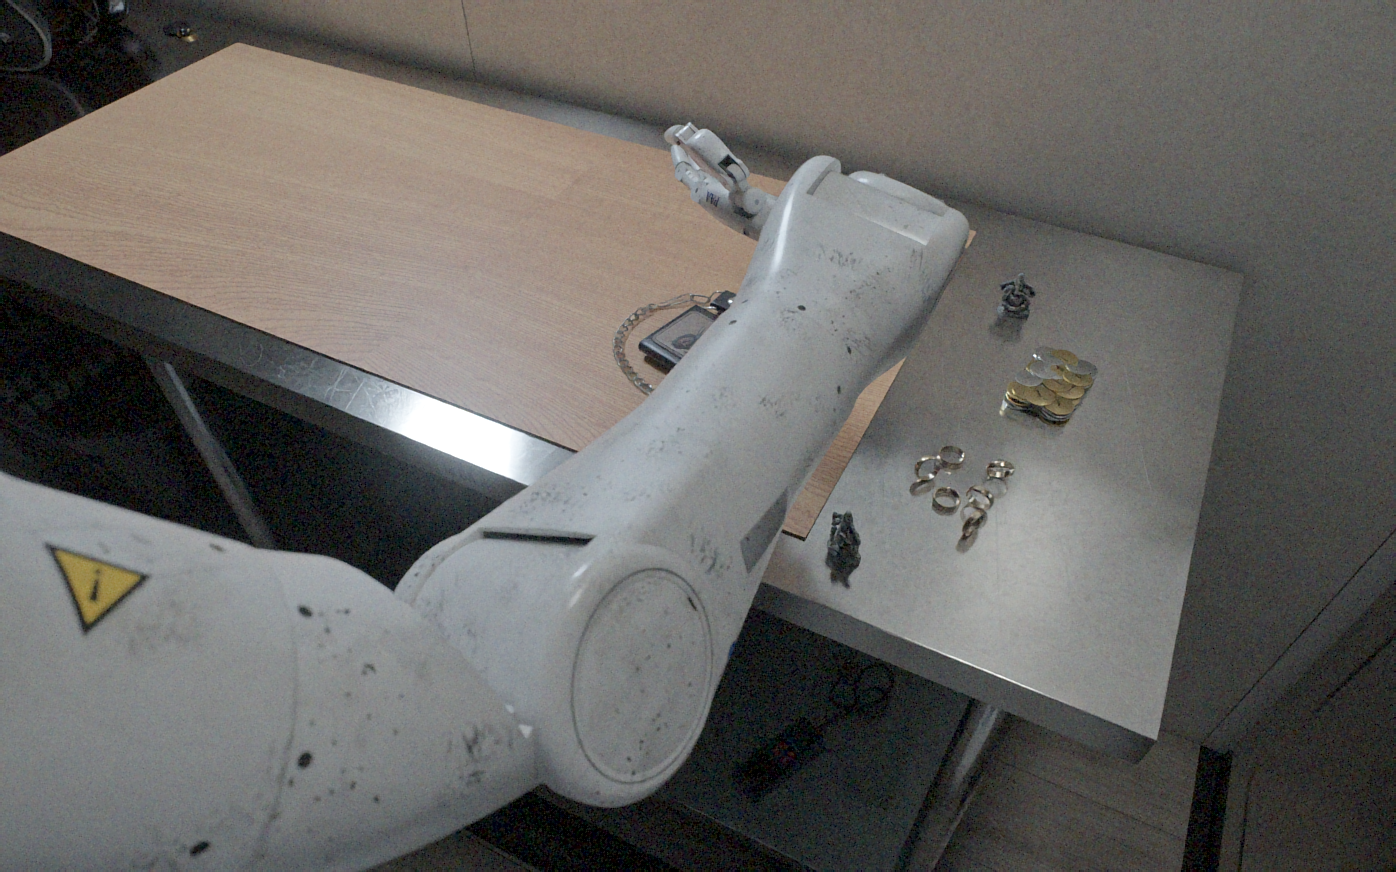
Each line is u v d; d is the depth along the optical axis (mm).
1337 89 809
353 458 1691
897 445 775
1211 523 1189
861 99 1018
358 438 820
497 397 809
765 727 1332
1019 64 917
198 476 1555
